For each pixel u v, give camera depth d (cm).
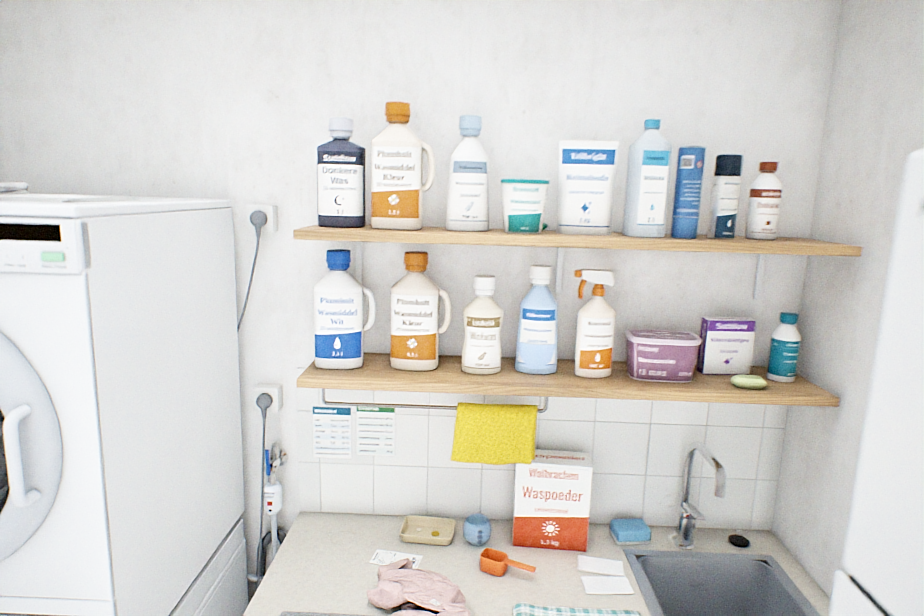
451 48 149.1
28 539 101.2
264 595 136.6
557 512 155.4
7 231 91.9
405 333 146.5
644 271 157.8
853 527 82.2
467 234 132.7
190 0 148.7
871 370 129.6
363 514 171.7
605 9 146.5
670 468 166.8
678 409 163.7
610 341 145.7
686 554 156.5
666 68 148.6
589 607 135.7
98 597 103.6
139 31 150.3
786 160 151.8
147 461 114.2
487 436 144.0
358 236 133.1
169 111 153.7
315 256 159.4
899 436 74.1
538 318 145.5
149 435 114.6
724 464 166.2
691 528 158.3
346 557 151.5
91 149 155.9
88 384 96.6
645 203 136.7
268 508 163.5
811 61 147.4
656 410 163.9
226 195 157.2
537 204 137.6
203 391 137.4
